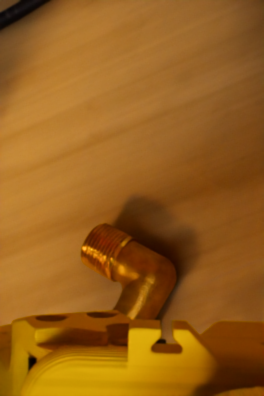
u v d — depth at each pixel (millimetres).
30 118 367
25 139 366
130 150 346
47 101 365
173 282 319
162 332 326
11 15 374
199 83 341
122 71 355
